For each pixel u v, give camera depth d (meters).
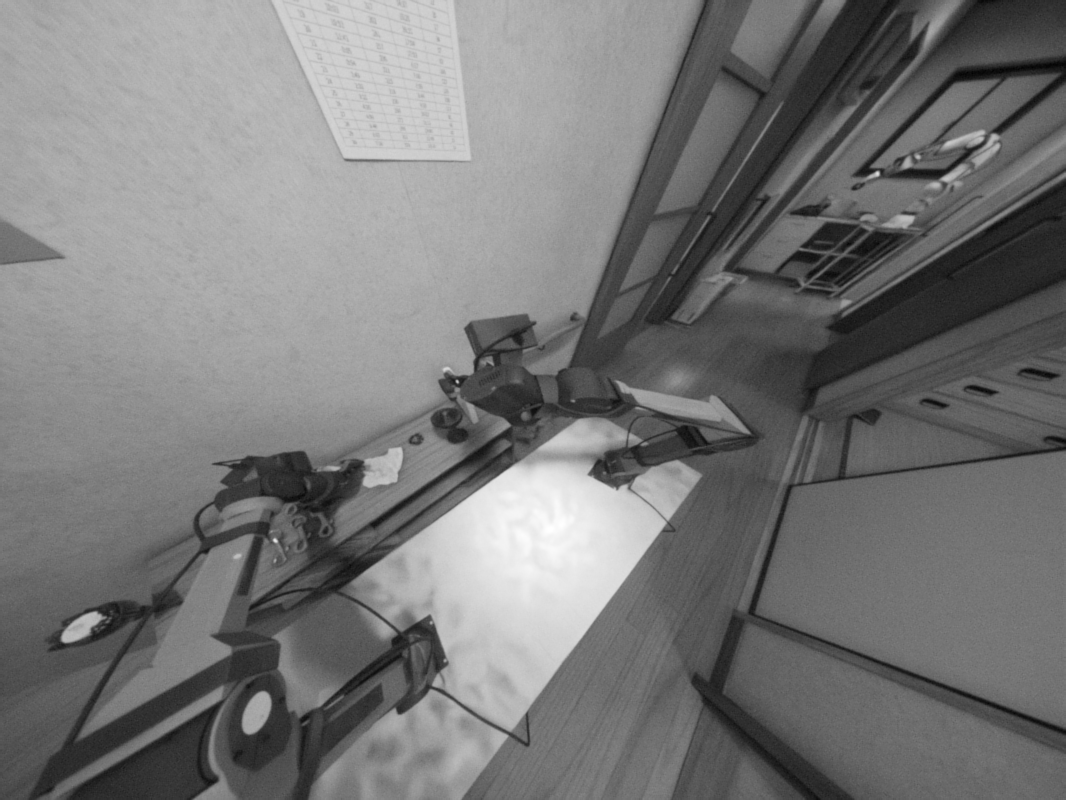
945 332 1.170
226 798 0.141
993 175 2.256
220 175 0.248
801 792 0.467
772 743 0.518
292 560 0.495
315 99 0.253
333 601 0.473
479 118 0.355
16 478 0.301
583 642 0.795
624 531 0.570
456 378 0.373
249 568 0.241
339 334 0.439
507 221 0.504
